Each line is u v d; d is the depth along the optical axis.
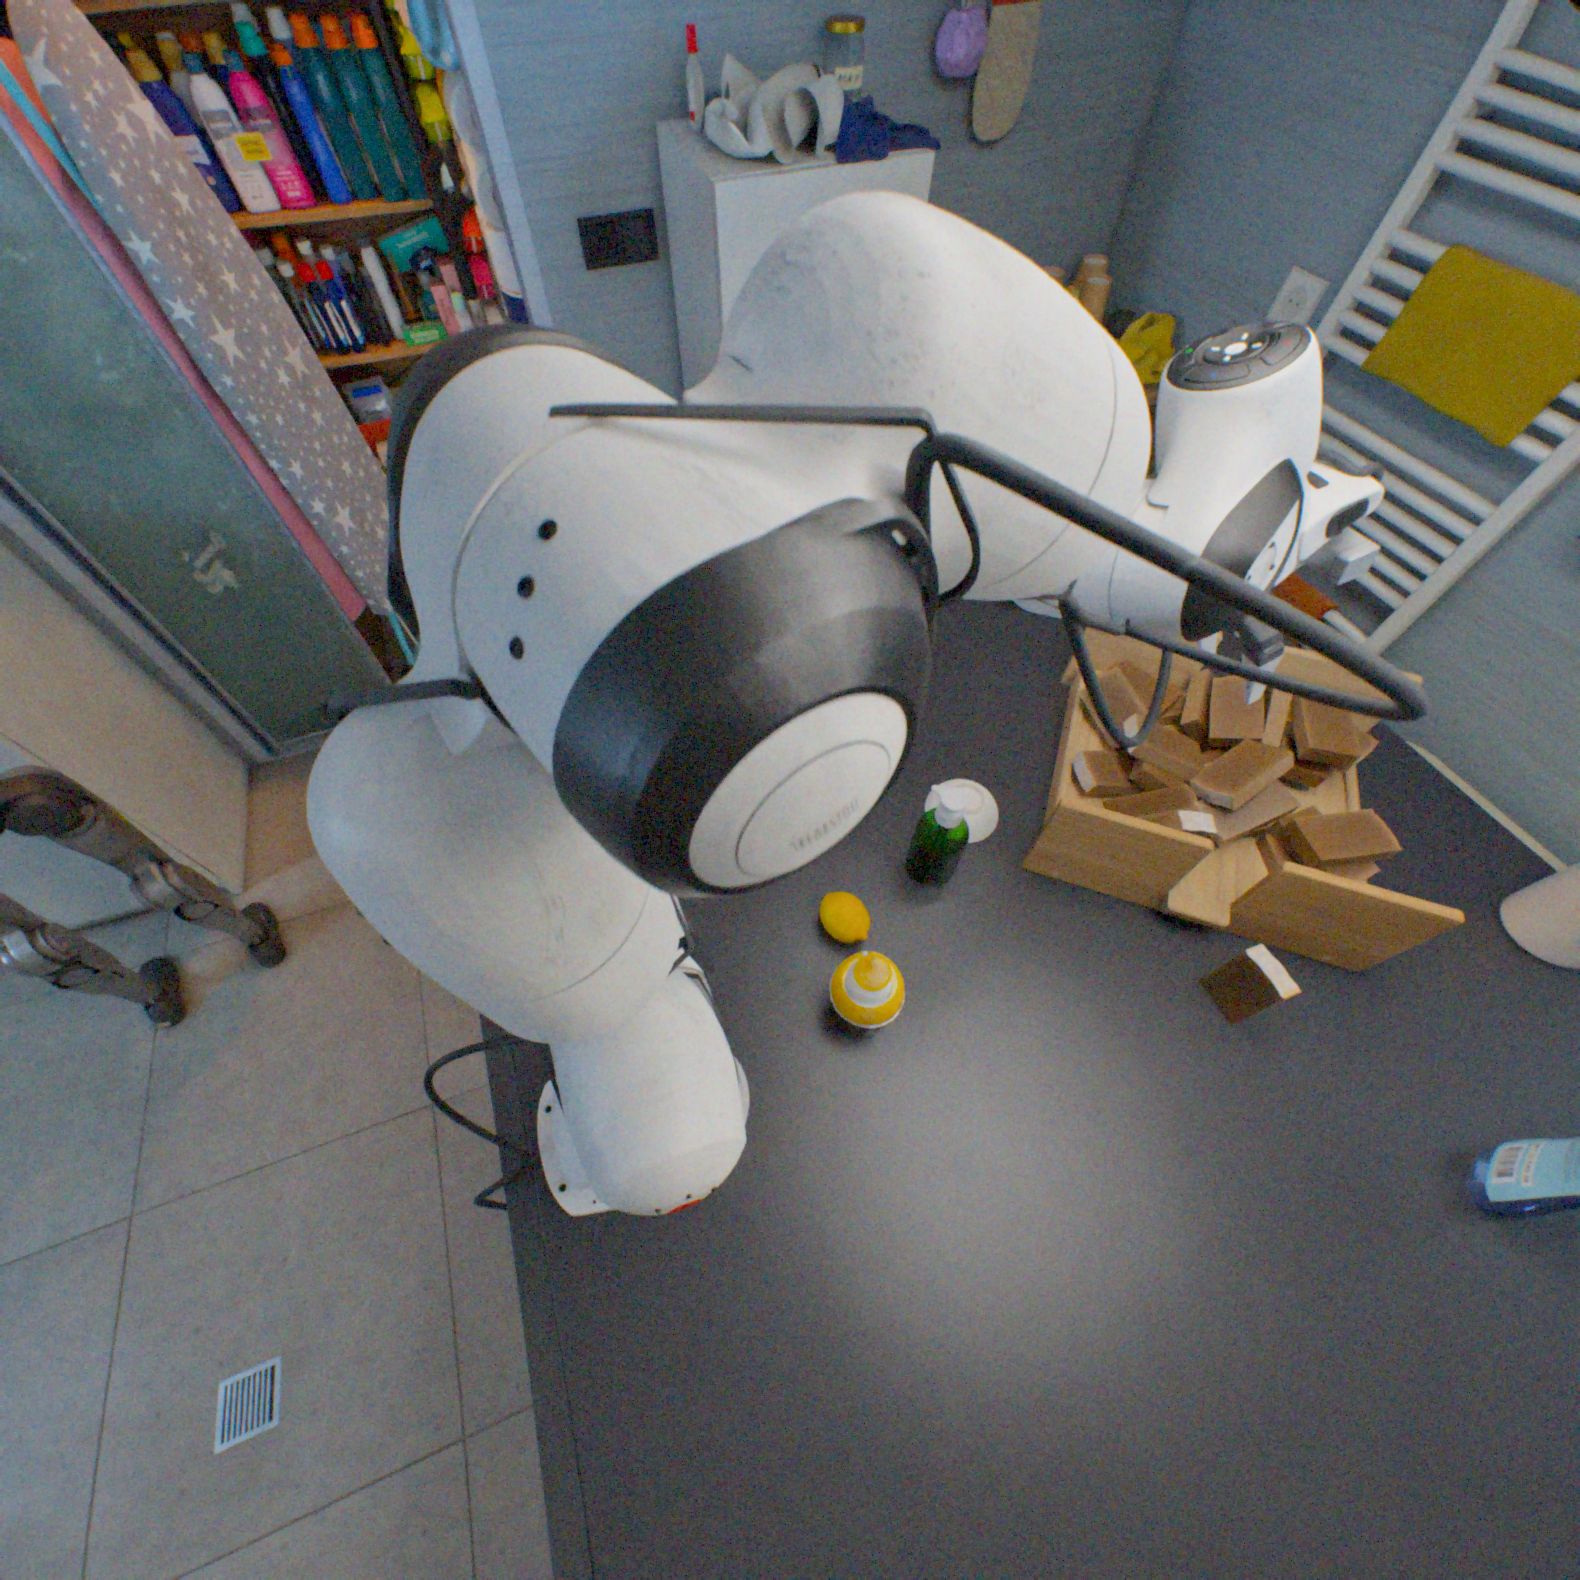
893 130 1.228
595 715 0.156
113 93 1.295
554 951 0.261
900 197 0.186
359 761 0.216
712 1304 0.658
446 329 2.071
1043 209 1.646
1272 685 0.347
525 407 0.189
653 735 0.149
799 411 0.176
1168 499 0.414
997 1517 0.579
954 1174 0.715
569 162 1.293
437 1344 1.343
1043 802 0.965
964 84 1.410
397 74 1.638
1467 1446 0.603
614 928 0.283
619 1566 0.567
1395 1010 0.803
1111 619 0.464
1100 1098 0.754
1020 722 1.044
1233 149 1.441
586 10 1.161
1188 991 0.817
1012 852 0.922
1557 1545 0.569
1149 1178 0.711
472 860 0.216
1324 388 1.408
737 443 0.189
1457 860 0.909
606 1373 0.631
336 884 1.888
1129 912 0.873
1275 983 0.720
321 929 1.816
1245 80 1.389
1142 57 1.485
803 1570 0.564
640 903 0.299
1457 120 1.075
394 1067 1.624
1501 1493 0.587
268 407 1.605
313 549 1.843
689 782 0.152
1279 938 0.828
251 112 1.628
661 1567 0.566
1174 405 0.414
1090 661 0.369
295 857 1.936
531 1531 1.205
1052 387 0.206
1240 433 0.396
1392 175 1.223
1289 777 0.897
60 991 1.736
